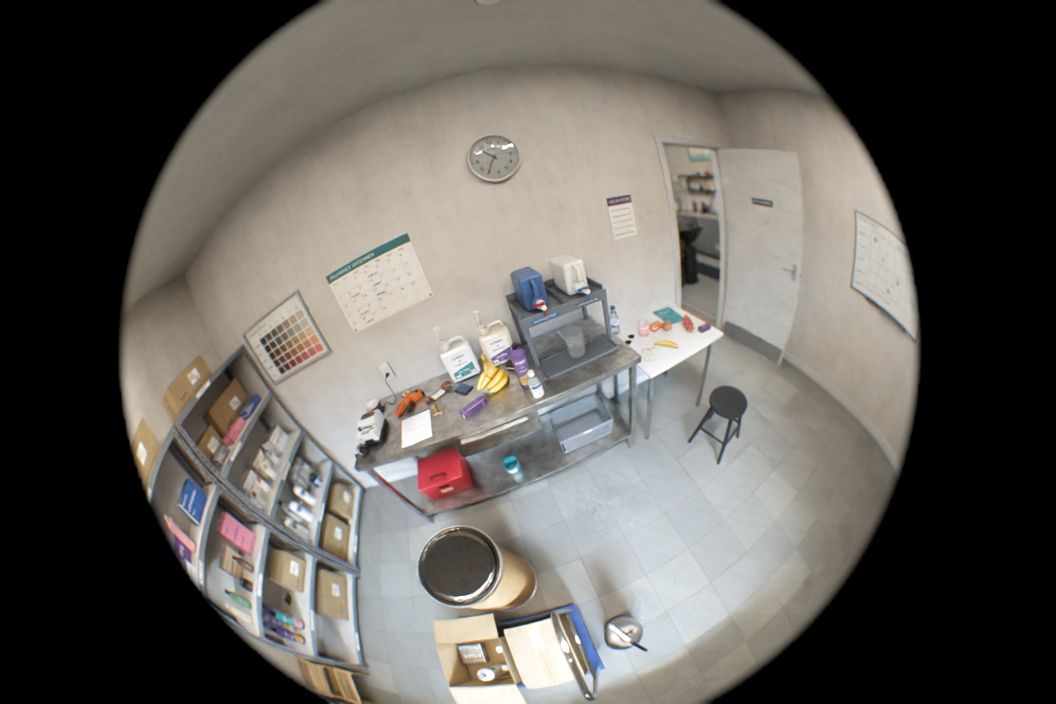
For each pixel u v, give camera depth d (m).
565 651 0.363
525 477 1.658
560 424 1.962
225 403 0.938
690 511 1.204
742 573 0.676
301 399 1.506
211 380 0.761
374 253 1.261
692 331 1.552
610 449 1.849
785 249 1.250
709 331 1.489
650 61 0.777
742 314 2.028
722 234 1.906
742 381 1.824
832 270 0.896
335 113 0.704
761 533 0.806
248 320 1.116
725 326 2.324
